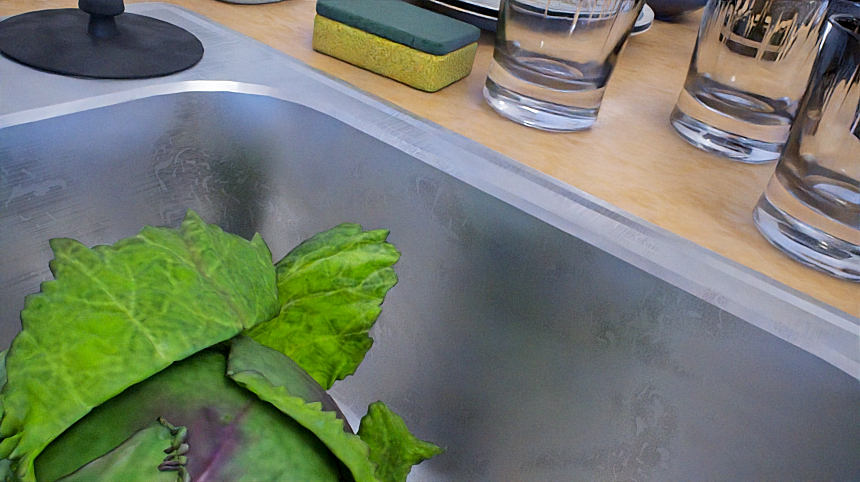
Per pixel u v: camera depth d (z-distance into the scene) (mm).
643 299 314
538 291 344
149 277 234
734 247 341
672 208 365
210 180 410
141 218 390
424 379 403
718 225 359
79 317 216
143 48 391
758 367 294
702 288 300
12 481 190
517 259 345
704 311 300
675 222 352
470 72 482
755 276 312
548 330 347
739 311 293
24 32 380
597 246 320
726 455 313
